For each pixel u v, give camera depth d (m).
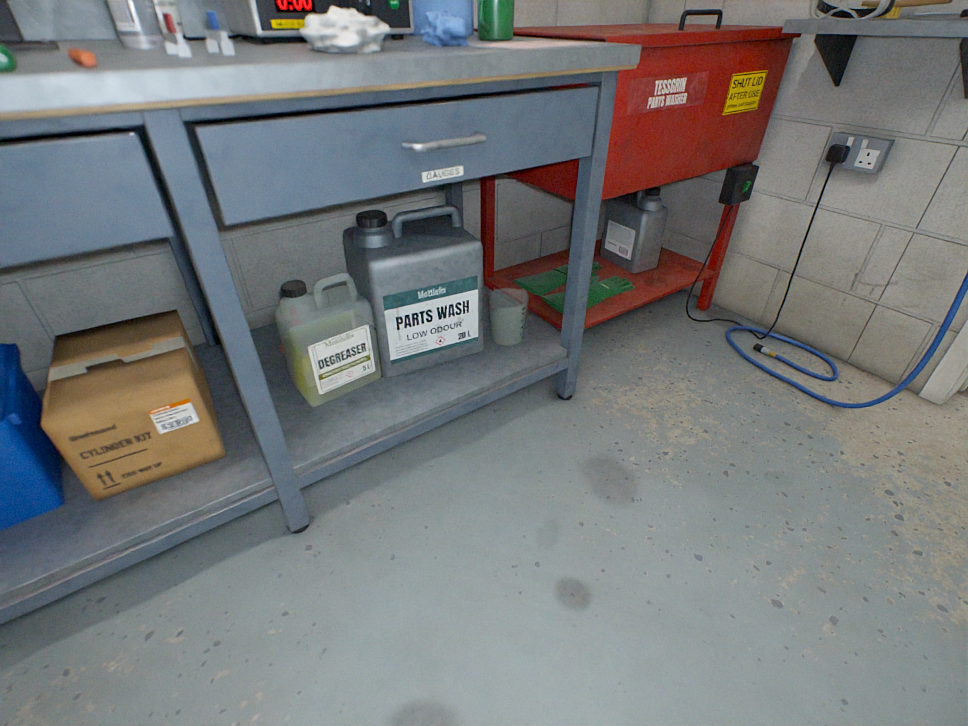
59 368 0.994
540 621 0.968
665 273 1.847
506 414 1.458
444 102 0.846
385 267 1.132
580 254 1.237
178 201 0.696
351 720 0.835
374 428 1.145
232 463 1.058
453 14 0.931
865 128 1.426
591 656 0.916
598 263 1.899
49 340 1.247
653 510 1.181
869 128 1.419
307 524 1.132
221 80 0.628
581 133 1.047
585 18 1.682
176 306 1.375
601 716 0.840
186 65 0.629
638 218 1.739
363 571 1.053
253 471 1.040
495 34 1.082
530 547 1.099
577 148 1.060
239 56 0.742
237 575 1.046
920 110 1.319
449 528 1.139
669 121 1.313
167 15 0.714
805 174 1.583
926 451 1.340
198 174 0.695
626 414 1.458
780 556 1.084
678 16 1.743
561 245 2.133
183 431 0.996
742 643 0.936
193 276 1.307
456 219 1.276
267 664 0.906
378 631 0.952
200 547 1.100
